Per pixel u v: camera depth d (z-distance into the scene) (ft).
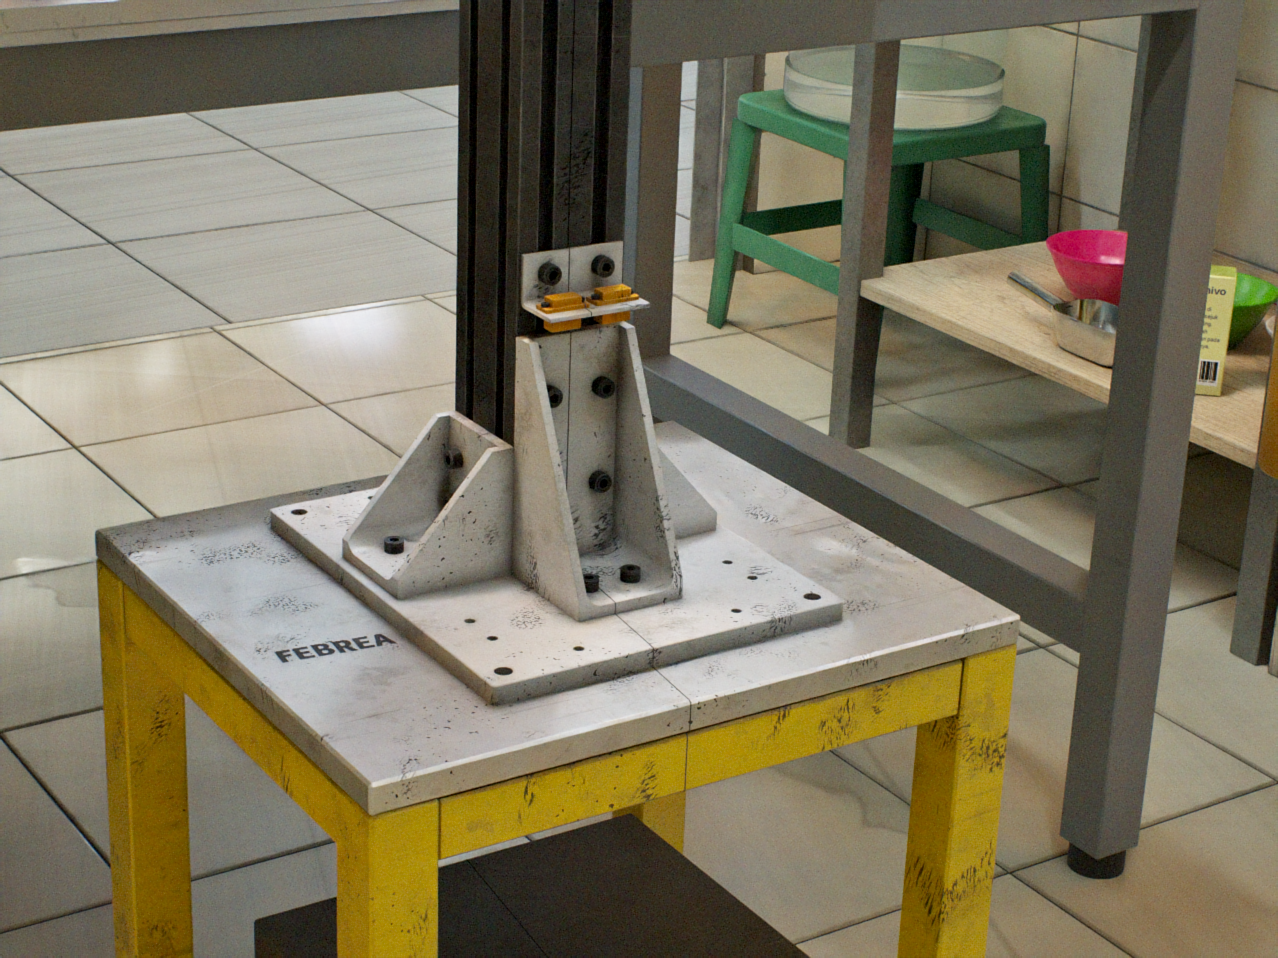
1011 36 10.194
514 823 3.638
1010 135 9.777
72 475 8.639
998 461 9.105
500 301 3.959
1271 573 7.447
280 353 9.930
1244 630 7.568
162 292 10.619
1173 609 7.932
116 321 10.230
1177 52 5.572
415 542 4.133
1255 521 7.450
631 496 4.060
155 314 10.335
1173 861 6.442
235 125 13.412
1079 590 6.220
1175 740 7.081
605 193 3.930
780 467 7.170
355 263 11.120
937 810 4.181
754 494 4.531
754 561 4.162
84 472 8.669
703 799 6.656
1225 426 7.612
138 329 10.144
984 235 10.391
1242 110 9.200
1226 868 6.419
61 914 6.009
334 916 4.502
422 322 10.368
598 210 3.960
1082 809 6.303
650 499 4.012
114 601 4.241
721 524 4.393
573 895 4.601
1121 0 5.358
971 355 10.241
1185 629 7.794
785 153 11.053
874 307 8.978
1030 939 6.064
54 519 8.269
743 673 3.838
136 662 4.273
